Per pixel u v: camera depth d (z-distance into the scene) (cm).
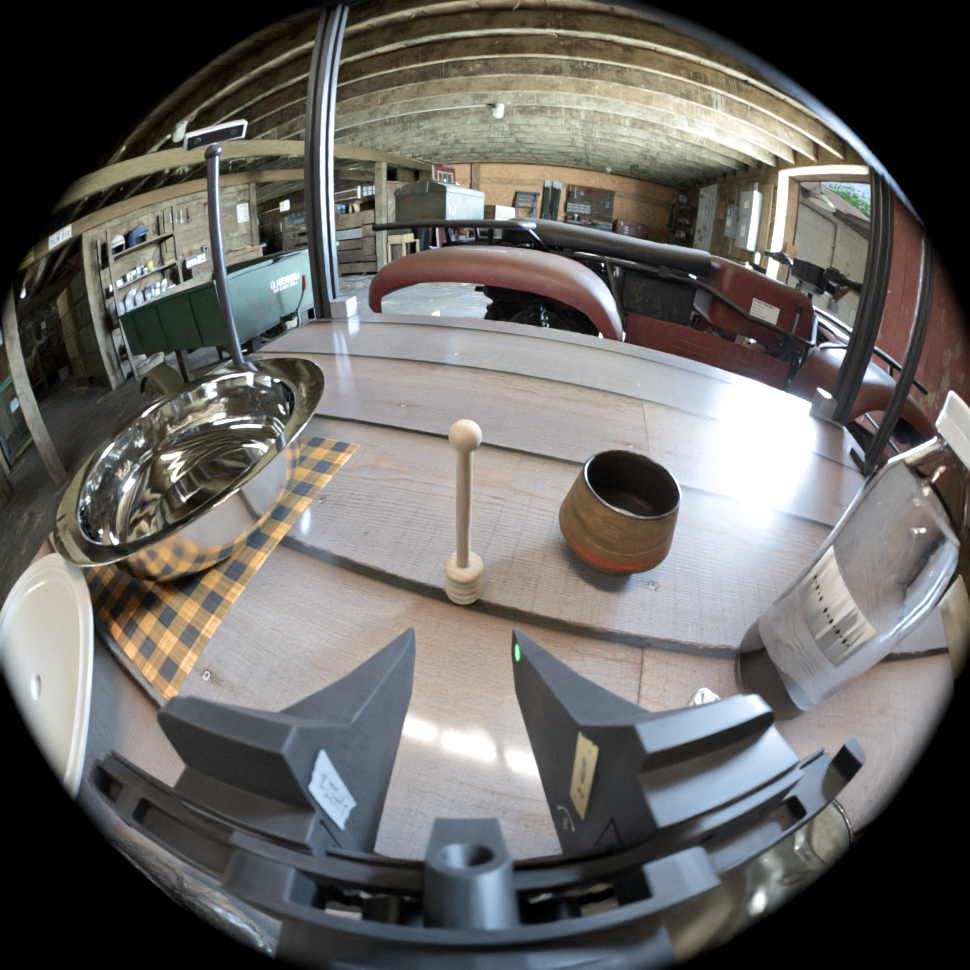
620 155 309.7
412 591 20.8
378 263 480.5
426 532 24.2
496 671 17.3
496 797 12.4
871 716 10.5
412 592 20.7
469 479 15.1
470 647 18.3
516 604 20.3
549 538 24.1
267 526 23.6
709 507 26.6
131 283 204.3
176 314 114.9
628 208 525.9
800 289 226.2
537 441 32.3
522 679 9.8
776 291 79.0
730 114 94.7
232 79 55.5
